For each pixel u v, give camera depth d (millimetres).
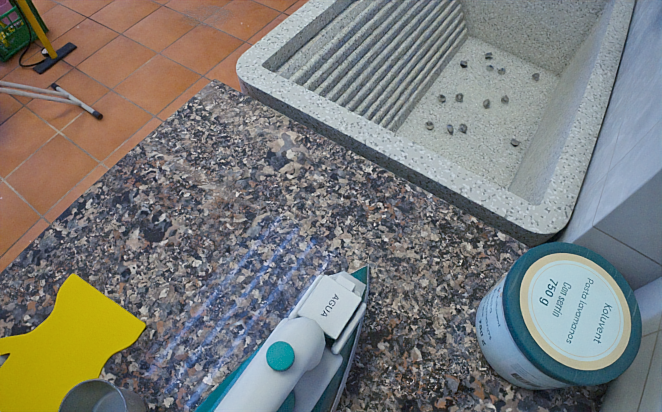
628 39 628
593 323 298
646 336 335
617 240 368
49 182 1493
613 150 428
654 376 292
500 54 1006
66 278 397
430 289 402
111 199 447
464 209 480
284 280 403
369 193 459
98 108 1696
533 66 986
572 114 563
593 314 302
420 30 849
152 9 2076
